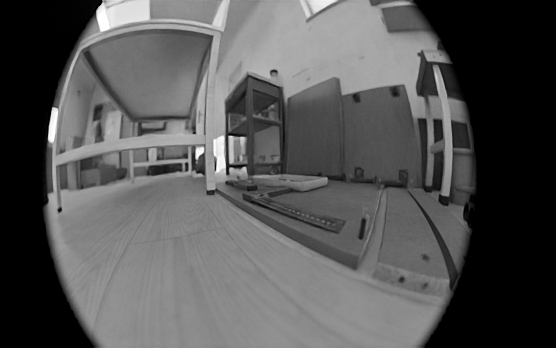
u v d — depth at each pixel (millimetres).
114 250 98
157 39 324
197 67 669
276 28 1175
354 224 157
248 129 1056
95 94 1368
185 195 499
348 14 439
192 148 3644
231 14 1582
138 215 244
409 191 256
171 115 1330
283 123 1273
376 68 465
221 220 263
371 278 77
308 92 958
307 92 968
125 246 119
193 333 52
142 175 2797
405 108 348
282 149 1286
